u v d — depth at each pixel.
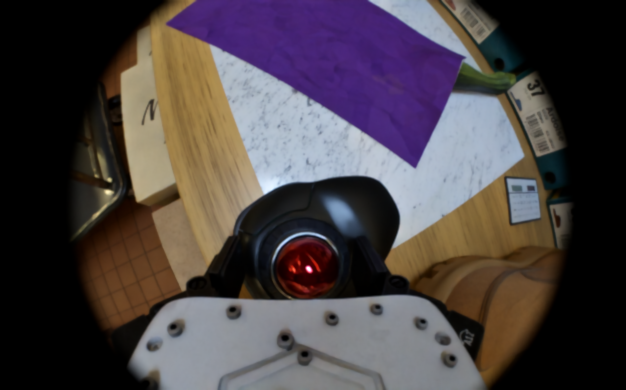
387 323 0.057
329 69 0.191
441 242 0.192
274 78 0.181
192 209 0.157
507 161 0.226
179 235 0.321
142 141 0.311
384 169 0.188
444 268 0.167
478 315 0.113
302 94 0.184
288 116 0.179
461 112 0.219
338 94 0.189
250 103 0.174
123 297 0.760
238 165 0.167
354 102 0.190
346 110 0.187
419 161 0.196
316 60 0.190
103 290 0.737
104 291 0.737
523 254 0.188
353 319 0.059
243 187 0.166
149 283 0.803
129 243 0.805
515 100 0.237
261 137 0.172
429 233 0.190
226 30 0.178
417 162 0.192
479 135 0.220
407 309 0.062
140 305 0.776
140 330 0.063
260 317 0.058
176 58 0.168
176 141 0.160
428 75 0.190
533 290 0.115
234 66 0.176
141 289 0.791
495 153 0.222
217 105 0.170
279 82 0.181
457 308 0.126
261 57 0.180
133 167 0.303
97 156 0.524
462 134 0.213
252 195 0.167
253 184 0.168
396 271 0.180
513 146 0.234
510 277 0.131
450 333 0.052
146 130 0.315
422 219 0.189
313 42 0.193
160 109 0.160
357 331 0.054
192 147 0.162
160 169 0.313
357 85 0.194
